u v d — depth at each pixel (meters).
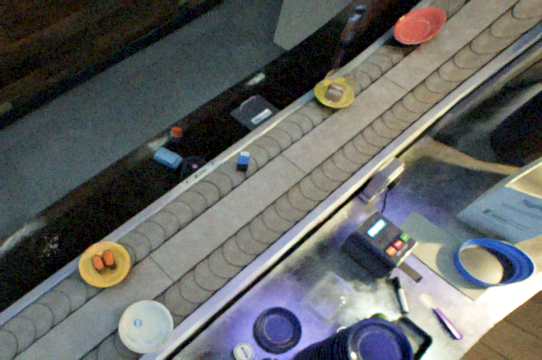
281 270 1.192
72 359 0.915
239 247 1.047
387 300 1.150
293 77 1.798
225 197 1.112
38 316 0.965
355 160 1.175
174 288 0.996
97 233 1.437
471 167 1.359
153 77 2.832
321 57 1.858
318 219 1.112
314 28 2.684
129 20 2.713
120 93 2.761
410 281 1.176
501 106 1.499
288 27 2.822
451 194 1.313
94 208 1.484
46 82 2.610
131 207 1.486
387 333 0.751
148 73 2.852
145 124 2.631
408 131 1.221
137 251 1.042
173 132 1.610
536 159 1.358
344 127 1.228
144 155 1.594
